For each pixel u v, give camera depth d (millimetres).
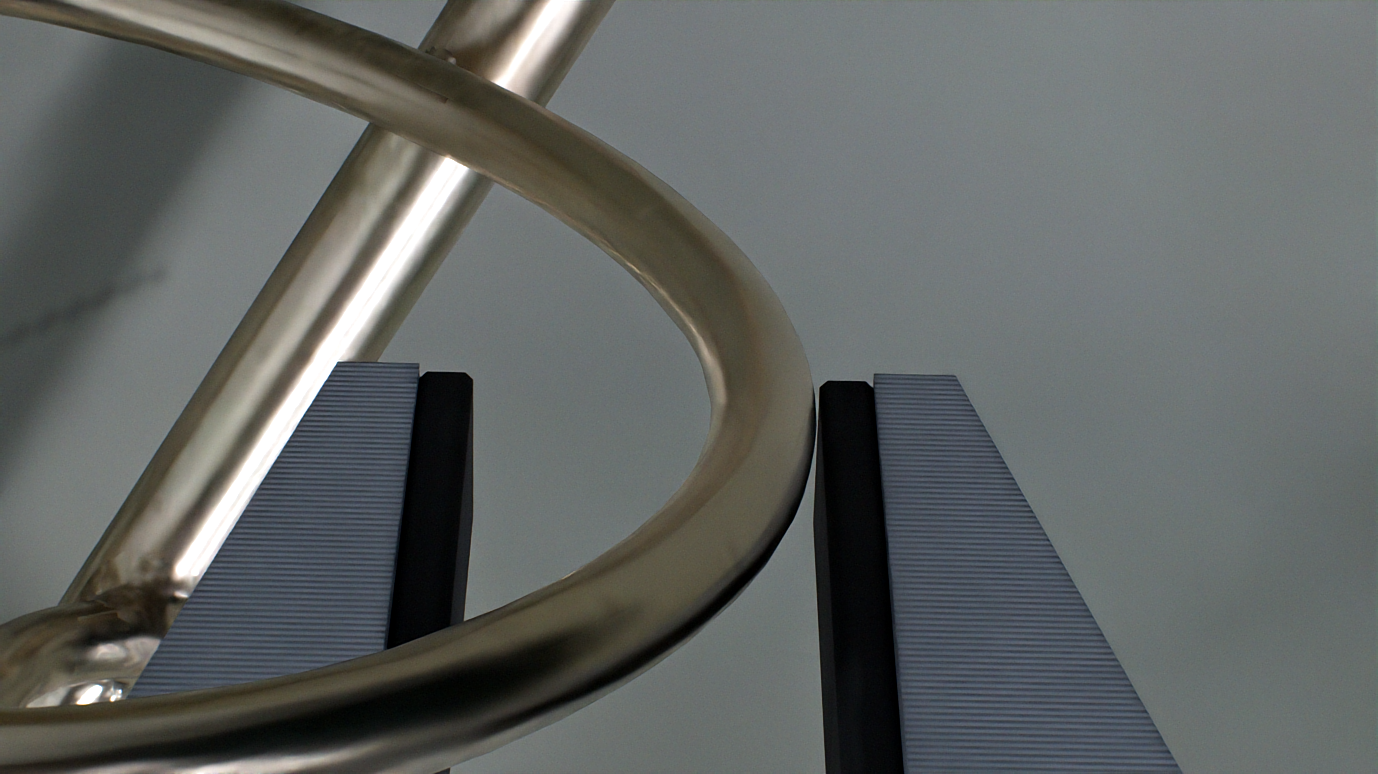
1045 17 206
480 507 216
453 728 115
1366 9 206
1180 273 210
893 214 210
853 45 207
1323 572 215
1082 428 213
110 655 191
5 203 211
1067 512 215
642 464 215
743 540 131
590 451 215
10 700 183
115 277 212
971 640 135
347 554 139
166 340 213
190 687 131
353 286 189
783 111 208
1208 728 218
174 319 213
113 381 214
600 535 216
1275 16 206
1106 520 215
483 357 213
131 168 211
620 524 216
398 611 137
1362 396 212
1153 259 210
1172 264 210
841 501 144
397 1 207
